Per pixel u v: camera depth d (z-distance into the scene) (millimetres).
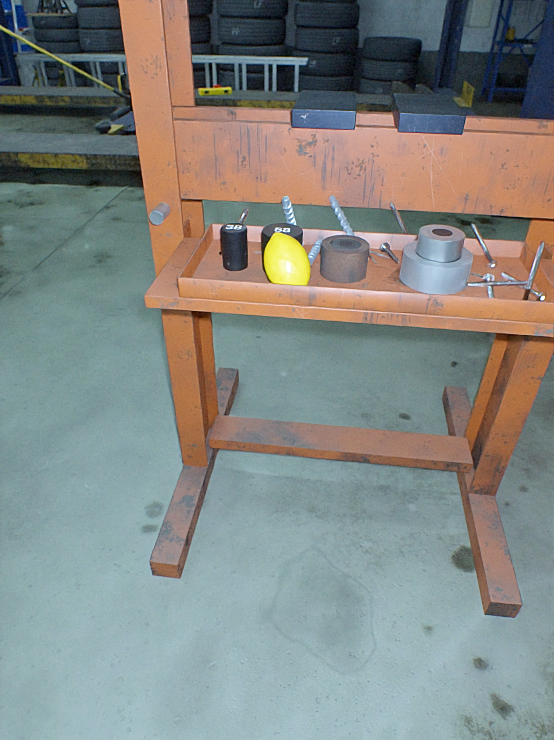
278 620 979
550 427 1413
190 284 689
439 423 1424
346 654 929
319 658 923
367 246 726
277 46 5276
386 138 751
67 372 1596
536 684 887
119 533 1131
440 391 1536
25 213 2698
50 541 1112
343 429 1227
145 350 1694
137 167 3004
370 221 2631
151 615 984
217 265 776
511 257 809
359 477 1266
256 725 836
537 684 887
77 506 1188
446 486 1245
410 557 1089
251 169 803
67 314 1874
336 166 784
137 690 877
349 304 677
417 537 1129
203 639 948
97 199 2874
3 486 1232
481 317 664
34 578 1042
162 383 1556
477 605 1004
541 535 1133
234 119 858
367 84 5449
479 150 745
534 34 5463
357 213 2722
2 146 3136
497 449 1072
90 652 926
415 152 758
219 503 1200
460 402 1418
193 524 1120
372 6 5504
